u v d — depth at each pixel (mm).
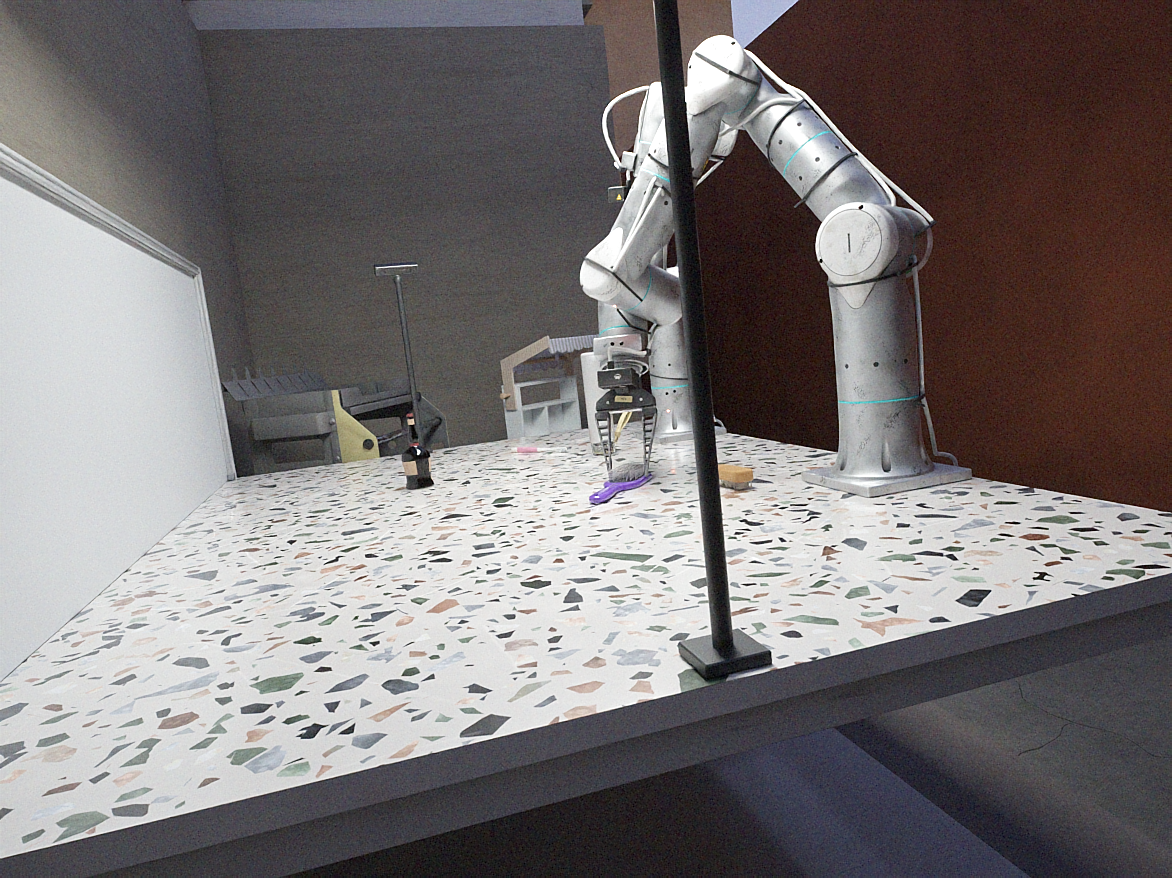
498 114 4015
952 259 3859
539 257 4147
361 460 2364
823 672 655
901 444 1231
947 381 4016
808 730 669
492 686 669
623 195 1745
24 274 1028
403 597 949
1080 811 1679
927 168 3938
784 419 5744
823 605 771
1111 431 3138
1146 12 2767
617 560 1005
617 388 1519
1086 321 3178
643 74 10898
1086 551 844
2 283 958
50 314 1097
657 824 1412
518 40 4000
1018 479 3646
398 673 719
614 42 10750
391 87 3873
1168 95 2734
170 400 1709
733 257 6177
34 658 874
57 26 1814
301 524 1474
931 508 1090
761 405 6069
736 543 1023
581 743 600
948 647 690
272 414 2624
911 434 1236
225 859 544
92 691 758
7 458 901
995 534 939
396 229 3951
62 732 672
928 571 836
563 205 4149
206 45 3653
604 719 603
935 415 4141
